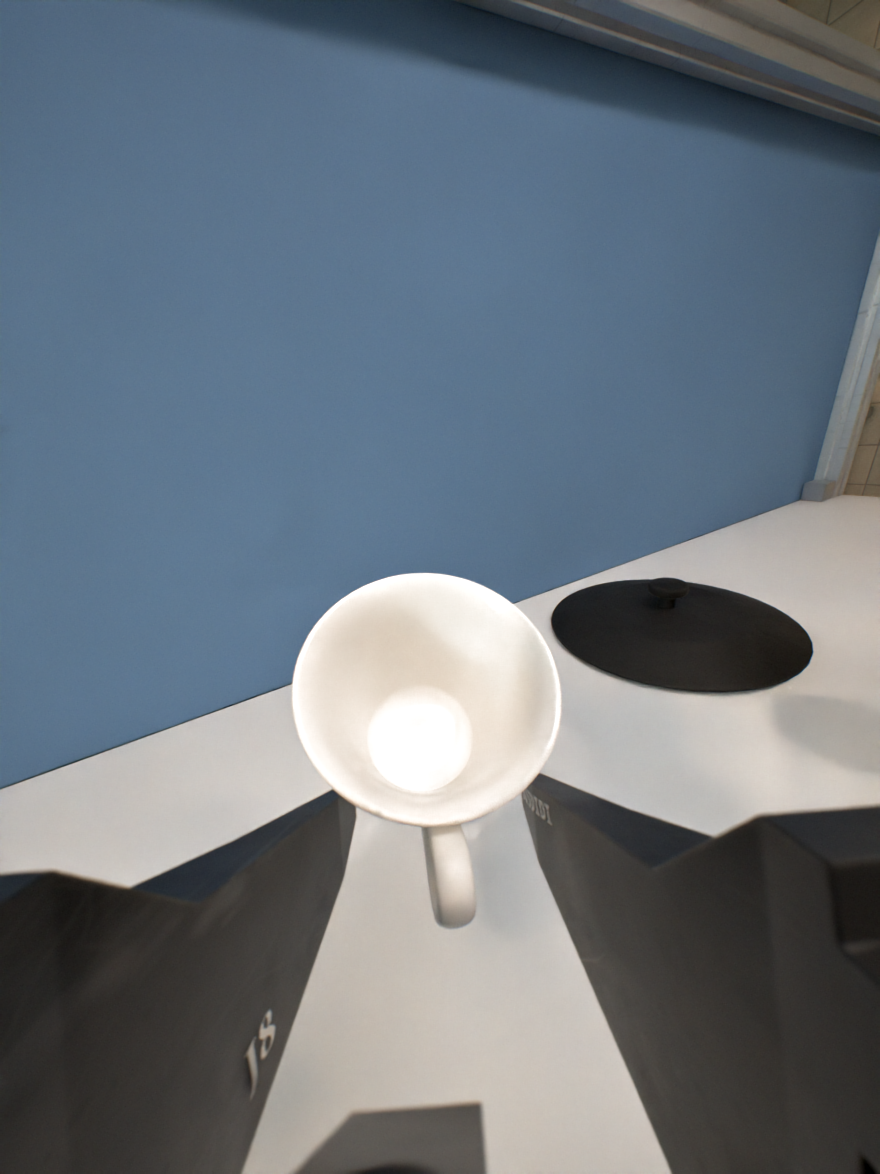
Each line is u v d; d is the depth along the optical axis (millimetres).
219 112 264
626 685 345
